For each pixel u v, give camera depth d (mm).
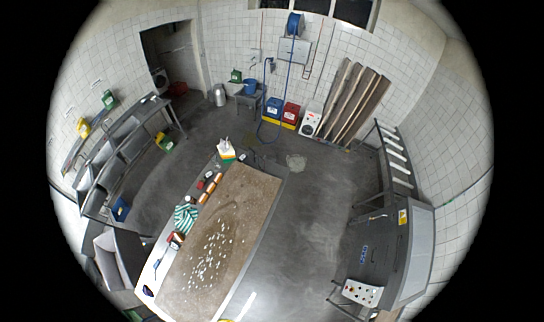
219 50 2090
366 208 1584
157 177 1605
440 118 674
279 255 1192
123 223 941
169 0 715
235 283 461
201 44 1964
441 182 542
